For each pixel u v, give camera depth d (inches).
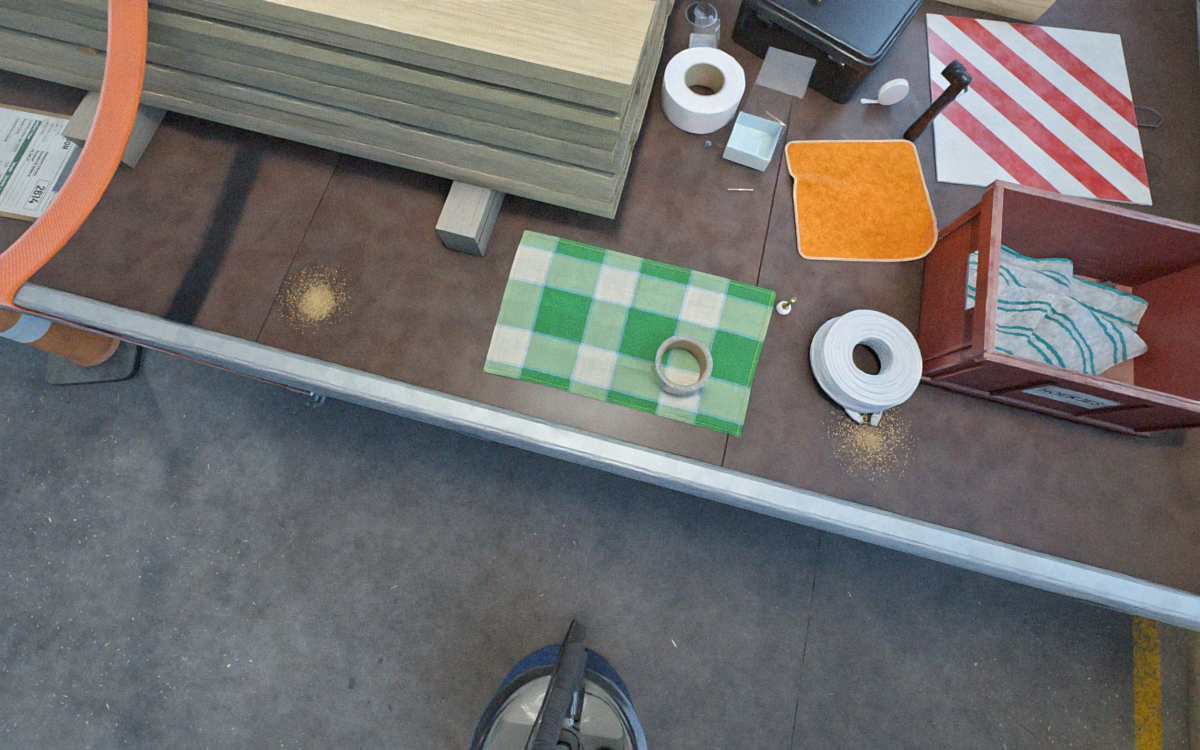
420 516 53.86
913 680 50.70
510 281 33.12
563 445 18.95
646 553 53.33
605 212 30.92
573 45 20.88
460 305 32.68
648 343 32.20
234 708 48.95
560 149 25.86
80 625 50.56
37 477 54.14
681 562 53.16
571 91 21.63
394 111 26.44
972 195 35.52
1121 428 30.35
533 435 19.02
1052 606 52.74
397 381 31.15
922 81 38.00
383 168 35.20
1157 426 29.09
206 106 30.99
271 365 19.53
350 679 49.78
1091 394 27.23
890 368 30.07
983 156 36.22
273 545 52.83
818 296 33.31
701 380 29.69
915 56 38.60
